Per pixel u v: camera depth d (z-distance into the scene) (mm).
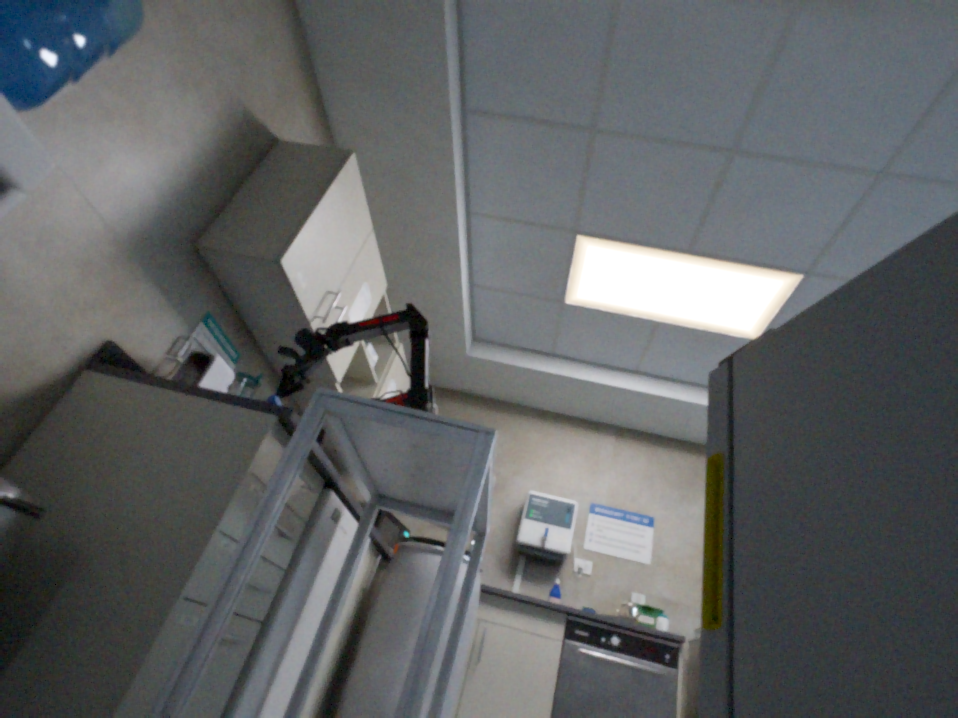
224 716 1402
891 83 1852
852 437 468
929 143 1986
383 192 2668
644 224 2626
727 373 690
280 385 1523
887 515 409
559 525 3454
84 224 1337
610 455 3969
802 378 555
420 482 1667
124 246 1467
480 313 3576
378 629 2285
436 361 3954
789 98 1972
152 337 1637
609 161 2381
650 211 2553
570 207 2651
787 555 484
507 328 3644
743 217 2451
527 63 2102
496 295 3375
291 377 1501
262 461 1336
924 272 464
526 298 3328
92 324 1420
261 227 1771
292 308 1908
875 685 370
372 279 2472
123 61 1348
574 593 3421
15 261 1194
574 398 3915
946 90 1827
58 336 1332
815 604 438
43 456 1280
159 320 1651
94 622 1077
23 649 1049
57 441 1303
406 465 1563
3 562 946
